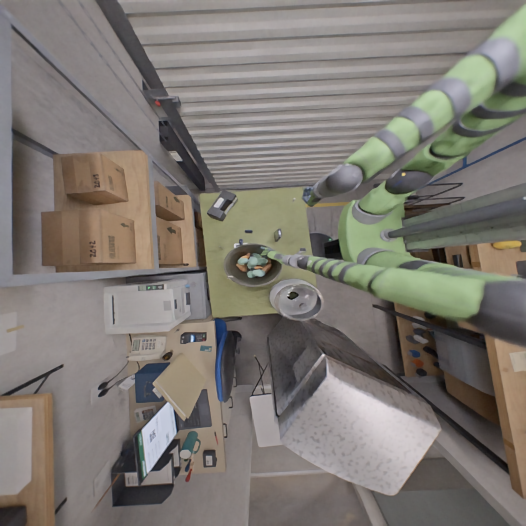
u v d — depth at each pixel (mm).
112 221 544
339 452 662
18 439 377
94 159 554
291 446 663
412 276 201
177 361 842
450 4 535
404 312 1455
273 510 1537
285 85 752
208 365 906
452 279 175
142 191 649
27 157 586
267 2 506
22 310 537
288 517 1534
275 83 742
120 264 631
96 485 695
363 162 258
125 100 803
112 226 542
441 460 1538
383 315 1650
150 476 799
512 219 365
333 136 1068
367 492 1376
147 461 696
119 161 657
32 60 628
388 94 820
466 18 564
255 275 787
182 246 1068
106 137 924
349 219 636
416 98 844
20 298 535
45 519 386
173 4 499
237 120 913
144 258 633
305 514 1535
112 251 532
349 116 925
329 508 1539
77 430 653
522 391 746
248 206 928
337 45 622
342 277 297
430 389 1438
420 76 746
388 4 527
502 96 231
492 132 275
